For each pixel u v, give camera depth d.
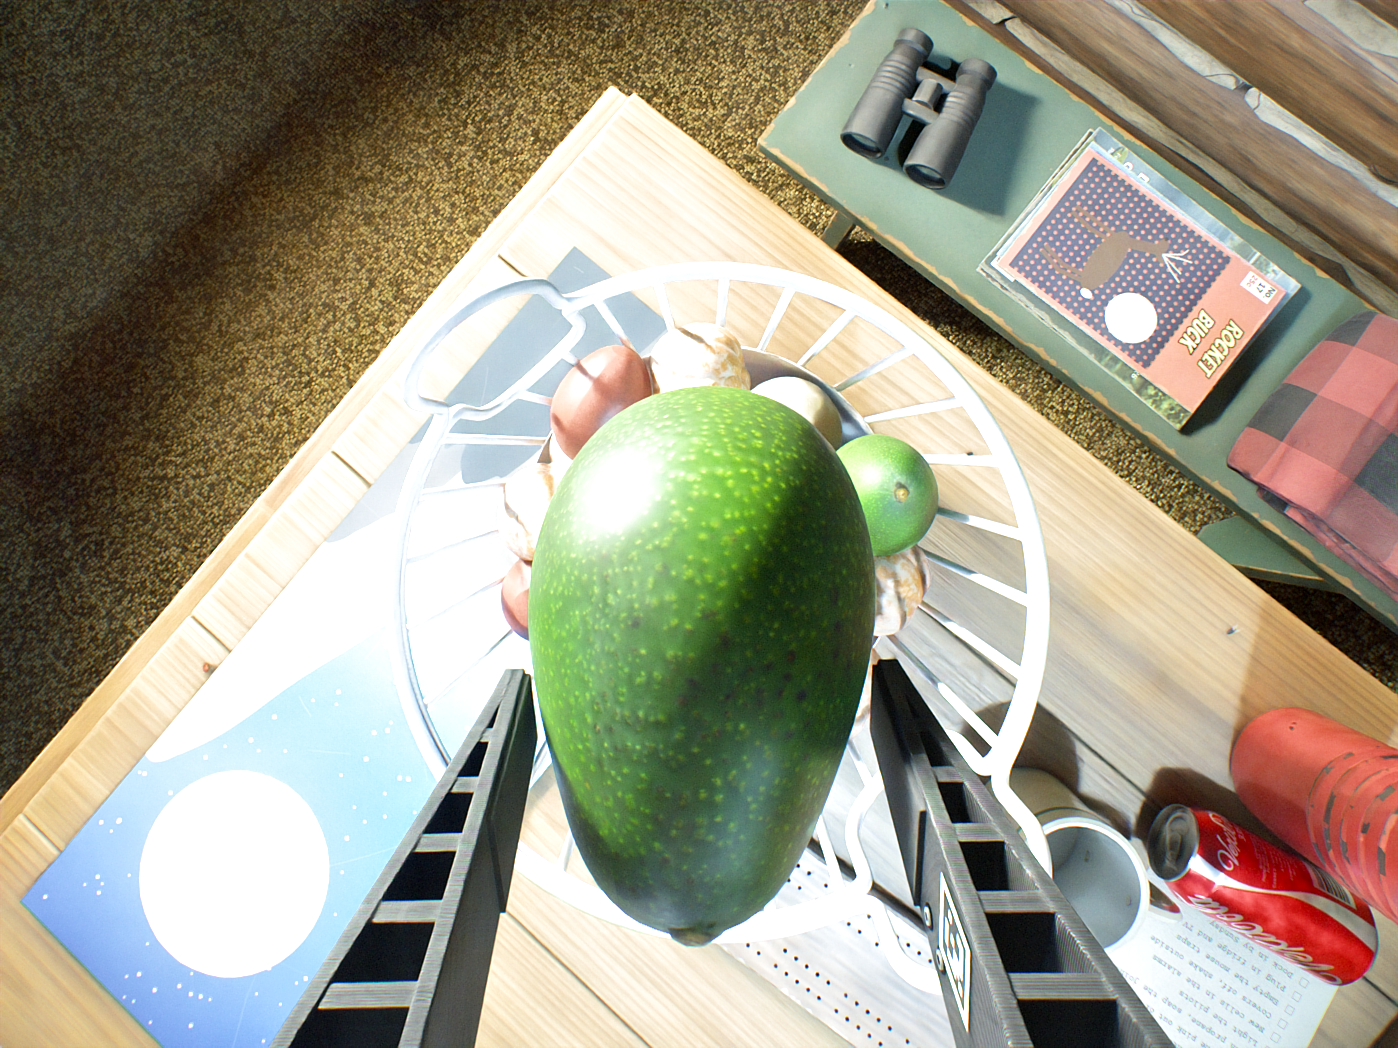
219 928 0.639
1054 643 0.638
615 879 0.148
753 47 1.476
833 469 0.164
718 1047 0.619
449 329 0.337
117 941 0.642
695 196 0.686
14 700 1.417
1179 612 0.636
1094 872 0.582
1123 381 0.949
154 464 1.448
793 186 1.447
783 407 0.175
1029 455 0.653
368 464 0.676
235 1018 0.632
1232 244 0.959
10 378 1.476
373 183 1.482
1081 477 0.649
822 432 0.580
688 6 1.489
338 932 0.635
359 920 0.117
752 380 0.651
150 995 0.637
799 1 1.481
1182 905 0.614
